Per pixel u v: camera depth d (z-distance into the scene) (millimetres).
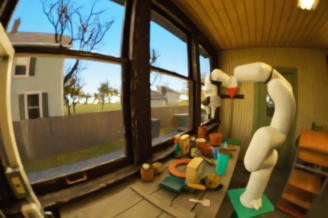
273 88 295
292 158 1461
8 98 198
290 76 1433
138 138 827
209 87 651
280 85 268
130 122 800
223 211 1086
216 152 956
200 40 1686
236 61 2185
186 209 449
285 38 1134
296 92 1375
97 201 485
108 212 410
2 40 95
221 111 2569
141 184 655
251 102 2093
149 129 906
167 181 699
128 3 715
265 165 336
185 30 1421
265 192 1168
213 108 618
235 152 1057
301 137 811
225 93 2463
